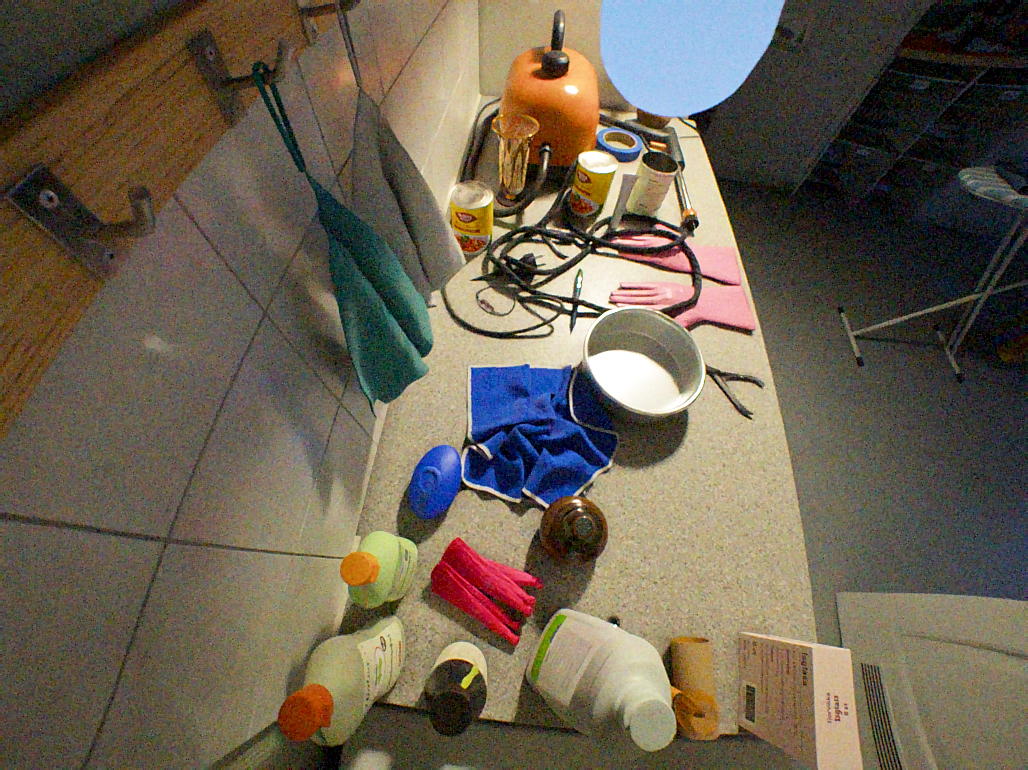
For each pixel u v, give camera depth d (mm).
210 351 195
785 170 2096
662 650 403
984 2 1426
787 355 1659
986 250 2106
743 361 583
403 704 377
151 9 132
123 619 148
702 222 735
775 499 482
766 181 2243
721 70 102
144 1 129
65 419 121
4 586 103
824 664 294
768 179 2228
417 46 443
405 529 464
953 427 1493
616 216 691
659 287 629
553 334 600
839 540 1278
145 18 131
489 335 598
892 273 1950
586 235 675
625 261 677
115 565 144
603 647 249
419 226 367
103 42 118
